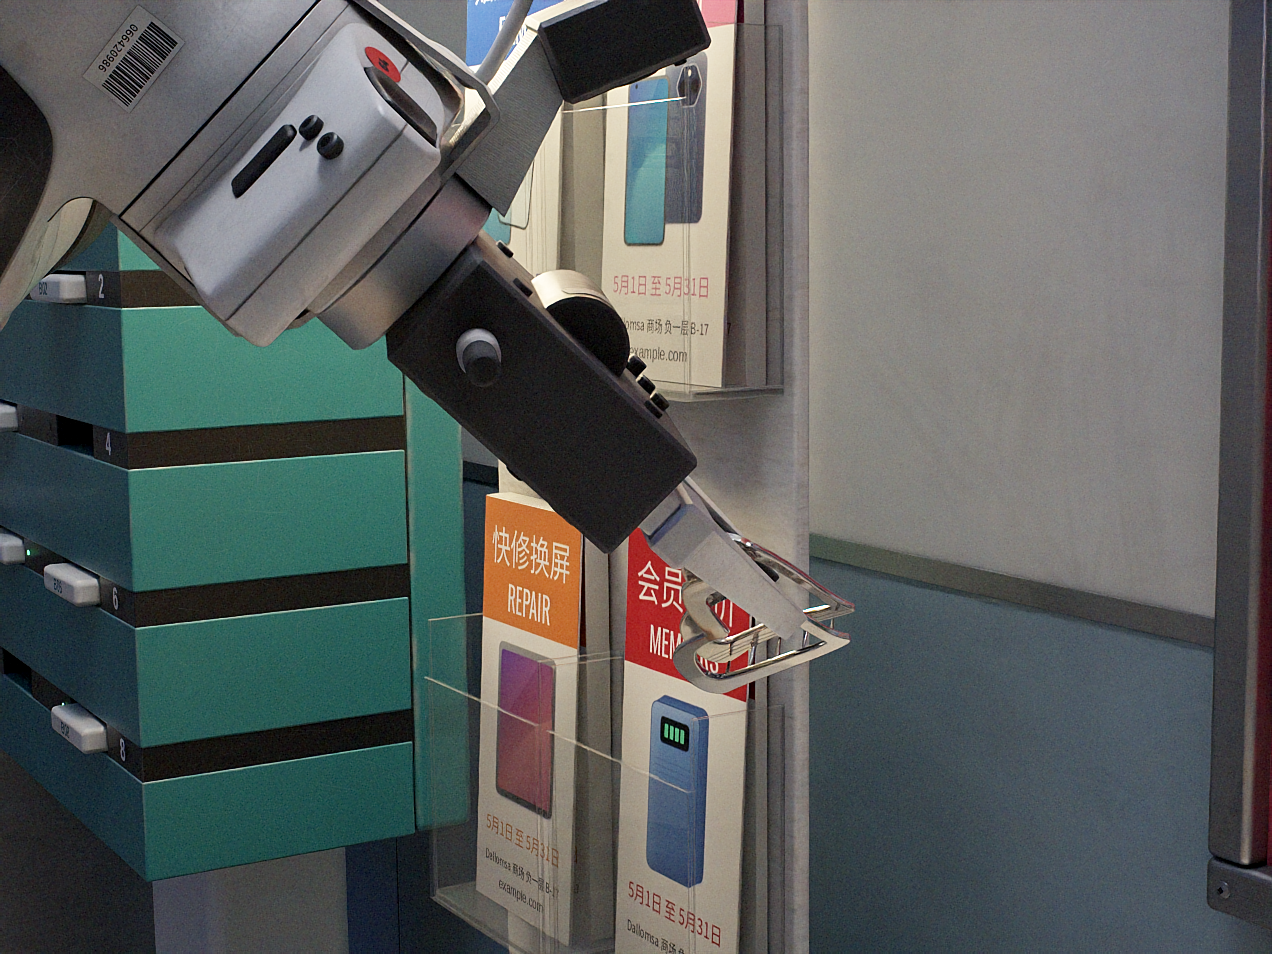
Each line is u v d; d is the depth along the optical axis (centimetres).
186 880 132.4
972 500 90.6
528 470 51.6
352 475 116.3
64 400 119.6
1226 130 76.0
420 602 119.5
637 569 89.9
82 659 120.6
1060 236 84.4
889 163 94.0
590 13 51.1
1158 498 80.6
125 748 114.1
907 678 95.6
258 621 114.2
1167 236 79.1
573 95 51.6
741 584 54.6
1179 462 79.5
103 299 111.1
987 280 88.6
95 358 113.1
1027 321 86.6
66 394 119.1
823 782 102.3
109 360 110.7
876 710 97.9
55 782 128.9
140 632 110.6
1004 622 89.2
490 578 101.1
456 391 50.8
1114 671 83.4
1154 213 79.6
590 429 51.6
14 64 48.0
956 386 91.0
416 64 51.4
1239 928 78.4
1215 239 76.9
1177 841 80.9
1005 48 86.4
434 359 50.5
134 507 109.7
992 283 88.3
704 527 52.7
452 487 119.8
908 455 94.4
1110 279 82.0
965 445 90.8
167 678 111.7
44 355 122.9
